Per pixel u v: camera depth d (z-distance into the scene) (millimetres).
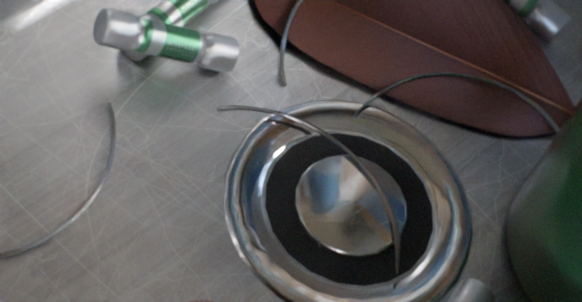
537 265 431
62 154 437
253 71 473
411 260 444
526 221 435
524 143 482
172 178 442
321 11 487
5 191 425
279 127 461
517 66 499
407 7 503
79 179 434
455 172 466
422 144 470
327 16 486
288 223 441
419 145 469
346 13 488
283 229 439
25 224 420
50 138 440
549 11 501
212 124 457
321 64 482
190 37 452
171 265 424
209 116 459
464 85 483
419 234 450
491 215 461
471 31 504
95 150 441
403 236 448
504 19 512
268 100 468
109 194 433
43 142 438
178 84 463
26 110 444
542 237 424
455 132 478
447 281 441
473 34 503
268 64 477
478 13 510
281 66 473
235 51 461
